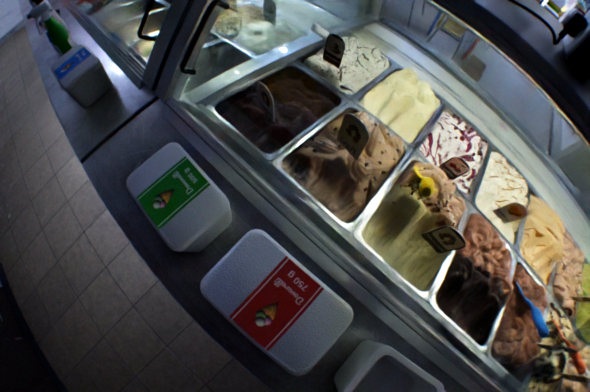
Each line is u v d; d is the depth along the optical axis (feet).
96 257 4.011
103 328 3.554
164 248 1.378
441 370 1.230
